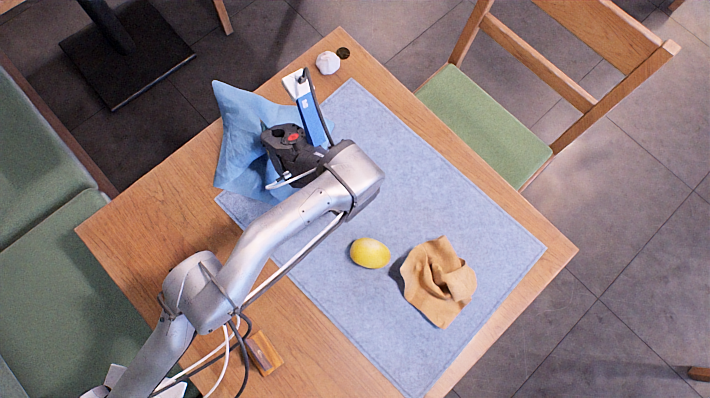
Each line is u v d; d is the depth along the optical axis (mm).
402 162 916
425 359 806
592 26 961
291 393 786
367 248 812
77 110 1743
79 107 1747
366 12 1912
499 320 832
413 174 909
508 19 1922
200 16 1883
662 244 1651
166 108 1756
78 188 1194
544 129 1774
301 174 633
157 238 859
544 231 884
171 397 770
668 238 1659
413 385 793
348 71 976
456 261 812
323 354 806
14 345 1064
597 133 1776
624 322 1566
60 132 1469
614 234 1657
